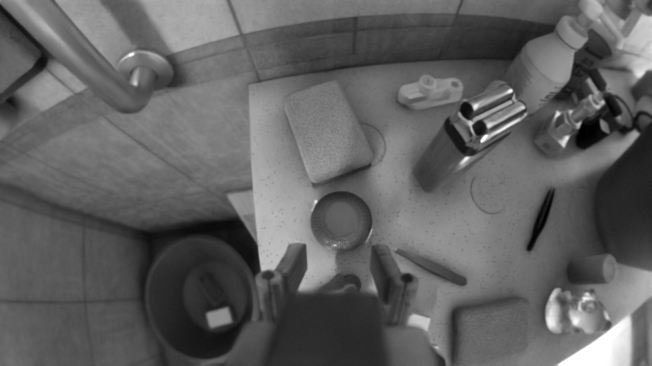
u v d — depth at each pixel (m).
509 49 0.325
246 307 0.965
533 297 0.246
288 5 0.235
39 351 0.360
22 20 0.087
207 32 0.244
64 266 0.550
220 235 1.054
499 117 0.162
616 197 0.220
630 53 0.296
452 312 0.248
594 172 0.287
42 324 0.405
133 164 0.470
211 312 0.922
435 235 0.272
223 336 0.904
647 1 0.110
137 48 0.232
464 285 0.253
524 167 0.292
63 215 0.584
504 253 0.263
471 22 0.276
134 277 0.881
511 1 0.240
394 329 0.092
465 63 0.339
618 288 0.237
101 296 0.677
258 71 0.320
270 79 0.340
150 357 0.824
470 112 0.168
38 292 0.426
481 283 0.255
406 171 0.293
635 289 0.232
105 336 0.635
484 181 0.288
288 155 0.302
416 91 0.297
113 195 0.592
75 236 0.622
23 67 0.144
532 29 0.281
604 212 0.245
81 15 0.163
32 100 0.222
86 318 0.580
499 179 0.288
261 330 0.091
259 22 0.248
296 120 0.276
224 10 0.223
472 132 0.170
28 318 0.365
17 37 0.118
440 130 0.206
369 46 0.308
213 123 0.409
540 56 0.217
